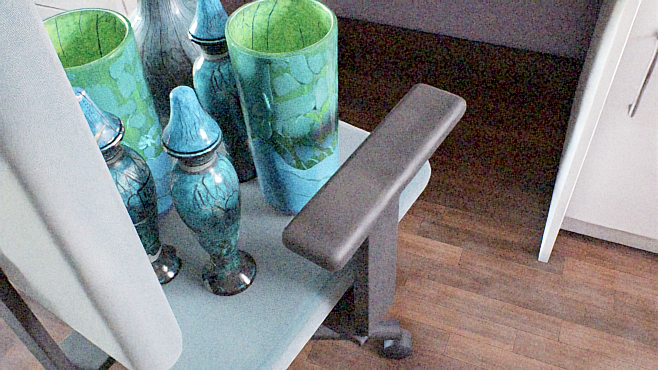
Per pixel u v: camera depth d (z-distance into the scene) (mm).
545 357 1099
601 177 1135
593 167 1126
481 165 1433
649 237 1192
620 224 1197
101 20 631
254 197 774
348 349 1128
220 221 584
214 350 631
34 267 444
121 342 448
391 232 628
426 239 1293
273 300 669
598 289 1189
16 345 1167
